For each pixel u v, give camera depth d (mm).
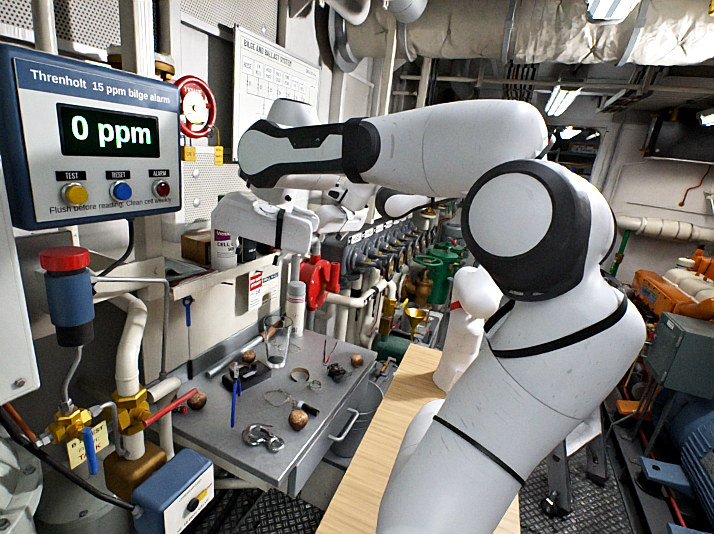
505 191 292
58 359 966
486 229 302
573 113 3356
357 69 2190
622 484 1964
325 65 1856
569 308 313
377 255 1853
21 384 368
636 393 2249
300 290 1292
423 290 2972
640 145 3211
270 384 1070
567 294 313
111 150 474
